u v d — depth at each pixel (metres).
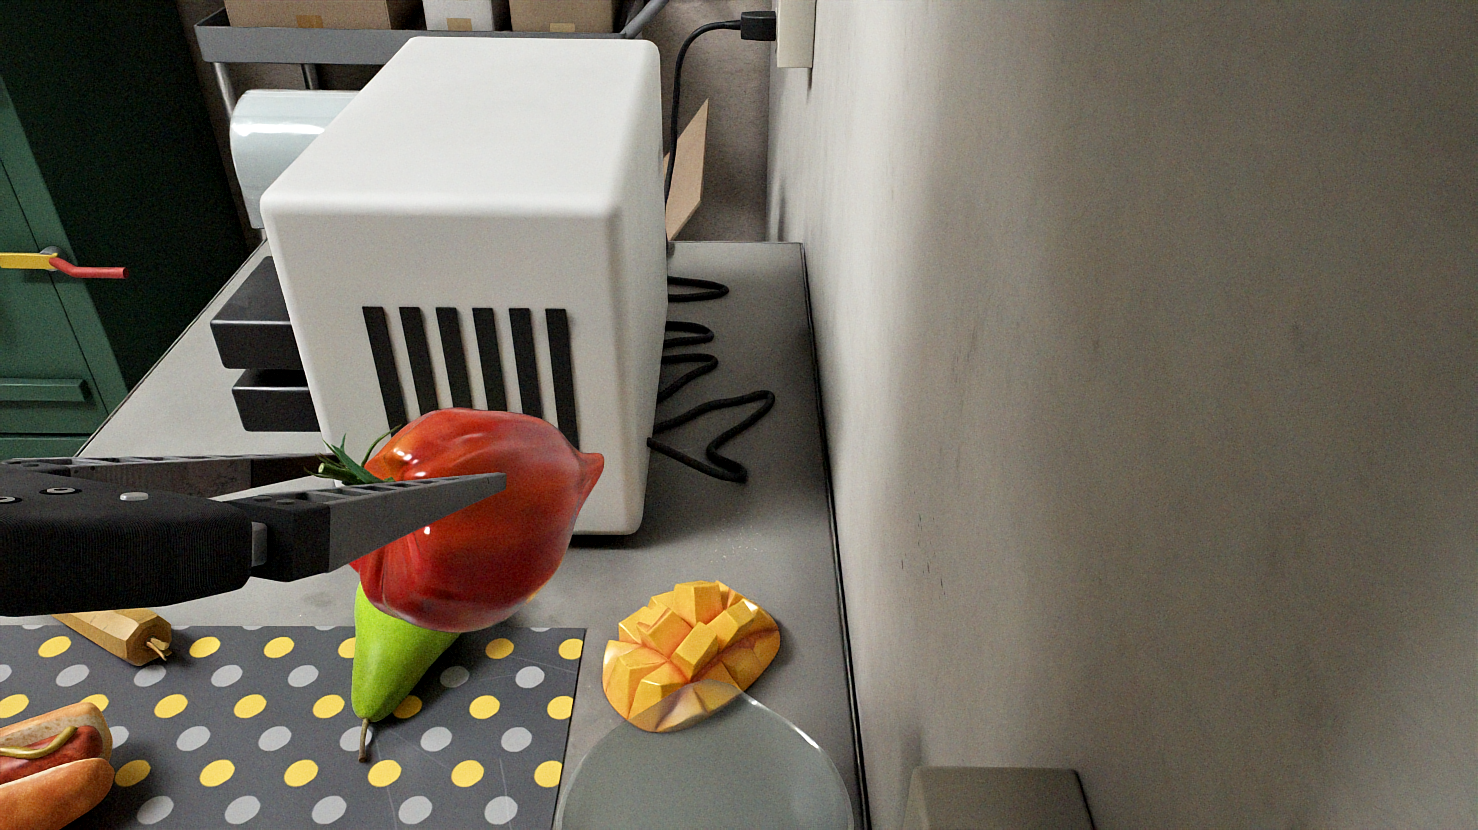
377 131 0.672
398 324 0.633
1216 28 0.169
